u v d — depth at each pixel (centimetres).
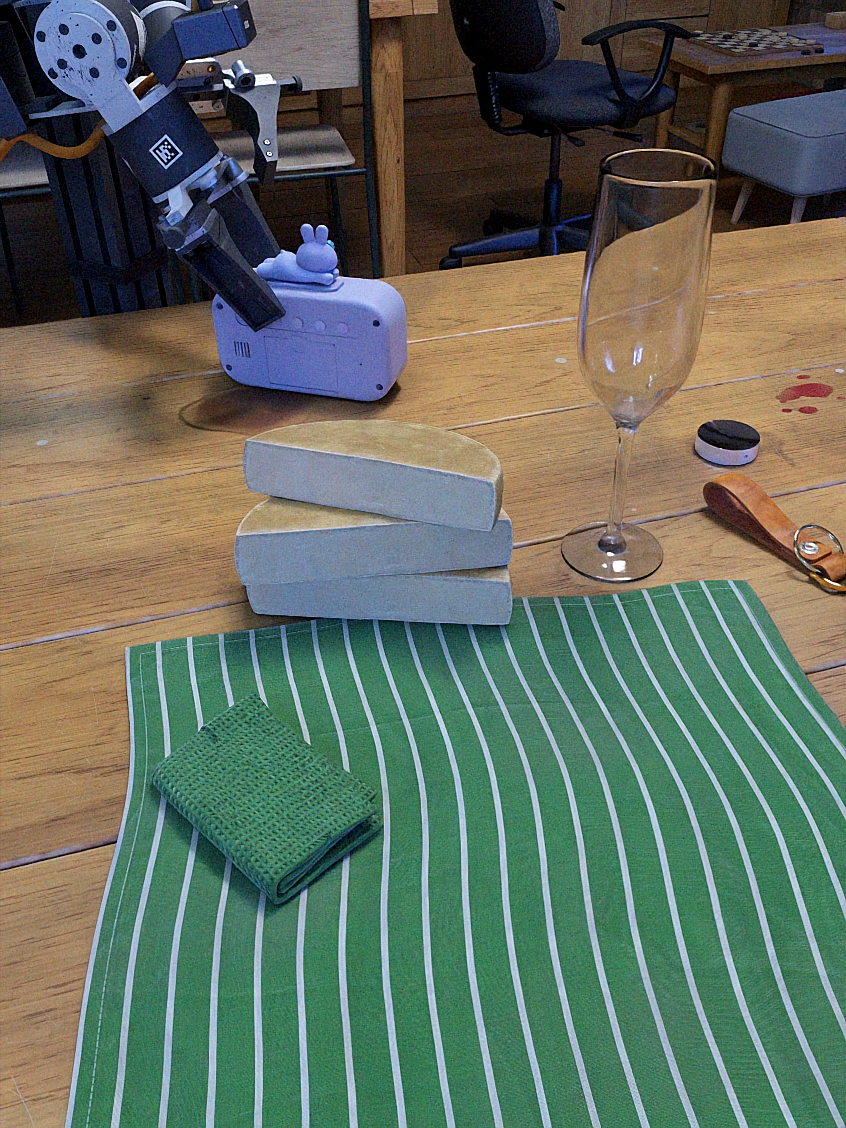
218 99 78.6
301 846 39.4
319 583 51.4
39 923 38.8
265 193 356.4
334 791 41.7
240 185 71.7
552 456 65.5
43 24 58.8
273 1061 34.2
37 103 63.2
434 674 49.3
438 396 72.4
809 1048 34.2
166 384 74.9
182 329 82.7
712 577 55.0
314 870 39.7
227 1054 34.5
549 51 237.1
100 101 60.8
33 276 297.3
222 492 62.9
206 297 277.8
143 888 39.8
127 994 36.2
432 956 37.2
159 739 46.1
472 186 357.2
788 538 56.3
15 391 74.5
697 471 63.6
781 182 289.3
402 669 49.6
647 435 67.4
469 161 381.9
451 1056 34.2
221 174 65.3
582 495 61.7
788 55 323.9
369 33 205.8
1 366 78.0
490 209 336.6
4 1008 36.1
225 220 71.8
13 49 62.2
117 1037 35.0
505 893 39.3
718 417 69.1
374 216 231.7
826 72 333.6
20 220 338.5
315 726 46.6
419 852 40.9
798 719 46.2
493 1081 33.5
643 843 41.0
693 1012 35.3
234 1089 33.5
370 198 229.6
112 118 61.3
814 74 332.8
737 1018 35.1
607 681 48.6
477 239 285.4
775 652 49.8
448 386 73.6
